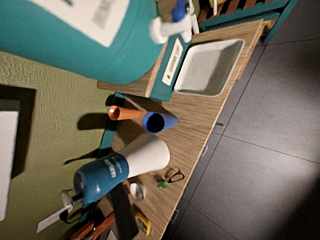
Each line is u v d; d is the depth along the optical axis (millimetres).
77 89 350
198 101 305
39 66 265
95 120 446
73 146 411
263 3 599
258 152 842
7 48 121
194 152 301
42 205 400
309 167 695
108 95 451
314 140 691
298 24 767
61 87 315
